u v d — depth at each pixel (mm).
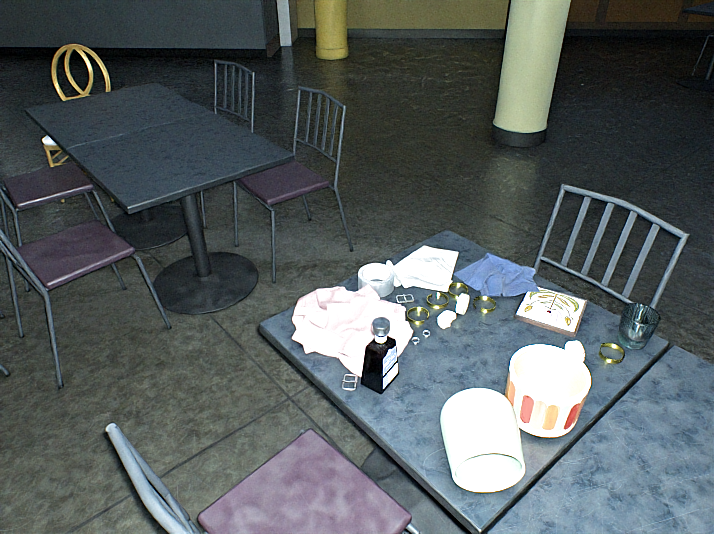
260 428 2054
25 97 5558
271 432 2039
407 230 3262
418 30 7642
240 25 6586
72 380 2270
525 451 1094
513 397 1109
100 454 1966
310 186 2744
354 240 3173
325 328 1375
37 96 5583
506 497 1011
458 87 5689
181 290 2730
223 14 6529
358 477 1362
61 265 2169
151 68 6463
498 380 1255
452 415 1021
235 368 2318
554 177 3852
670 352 1326
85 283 2845
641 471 1054
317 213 3450
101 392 2213
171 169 2257
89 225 2434
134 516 1766
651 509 988
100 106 2958
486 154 4208
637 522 968
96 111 2888
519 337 1377
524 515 981
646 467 1061
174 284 2776
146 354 2396
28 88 5825
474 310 1468
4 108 5270
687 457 1079
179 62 6687
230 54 6837
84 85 5897
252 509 1294
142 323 2571
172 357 2378
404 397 1216
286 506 1299
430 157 4171
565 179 3823
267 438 2016
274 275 2806
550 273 2876
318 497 1318
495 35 7597
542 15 3779
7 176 3964
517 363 1162
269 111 5112
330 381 1258
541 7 3752
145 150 2431
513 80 4097
